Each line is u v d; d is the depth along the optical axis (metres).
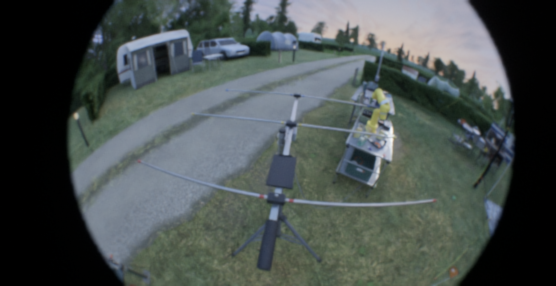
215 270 0.911
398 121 3.524
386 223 1.383
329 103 3.878
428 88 4.422
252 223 1.369
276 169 0.459
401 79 4.911
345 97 4.389
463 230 0.995
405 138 2.874
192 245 1.048
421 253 0.983
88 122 2.310
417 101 4.924
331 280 0.933
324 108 3.600
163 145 2.102
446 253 0.848
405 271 0.865
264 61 8.519
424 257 0.923
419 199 1.608
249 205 1.533
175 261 0.855
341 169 1.791
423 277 0.730
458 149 2.701
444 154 2.488
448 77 34.617
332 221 1.442
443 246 0.946
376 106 2.158
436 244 1.008
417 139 2.889
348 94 4.690
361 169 1.621
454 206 1.385
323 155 2.280
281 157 0.502
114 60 12.167
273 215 0.342
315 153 2.300
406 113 4.094
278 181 0.423
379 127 1.858
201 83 4.780
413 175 1.990
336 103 3.950
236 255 1.075
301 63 8.637
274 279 0.936
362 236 1.285
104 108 3.237
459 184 1.732
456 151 2.609
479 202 1.266
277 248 1.182
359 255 1.117
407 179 1.922
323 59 11.416
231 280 0.868
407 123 3.503
